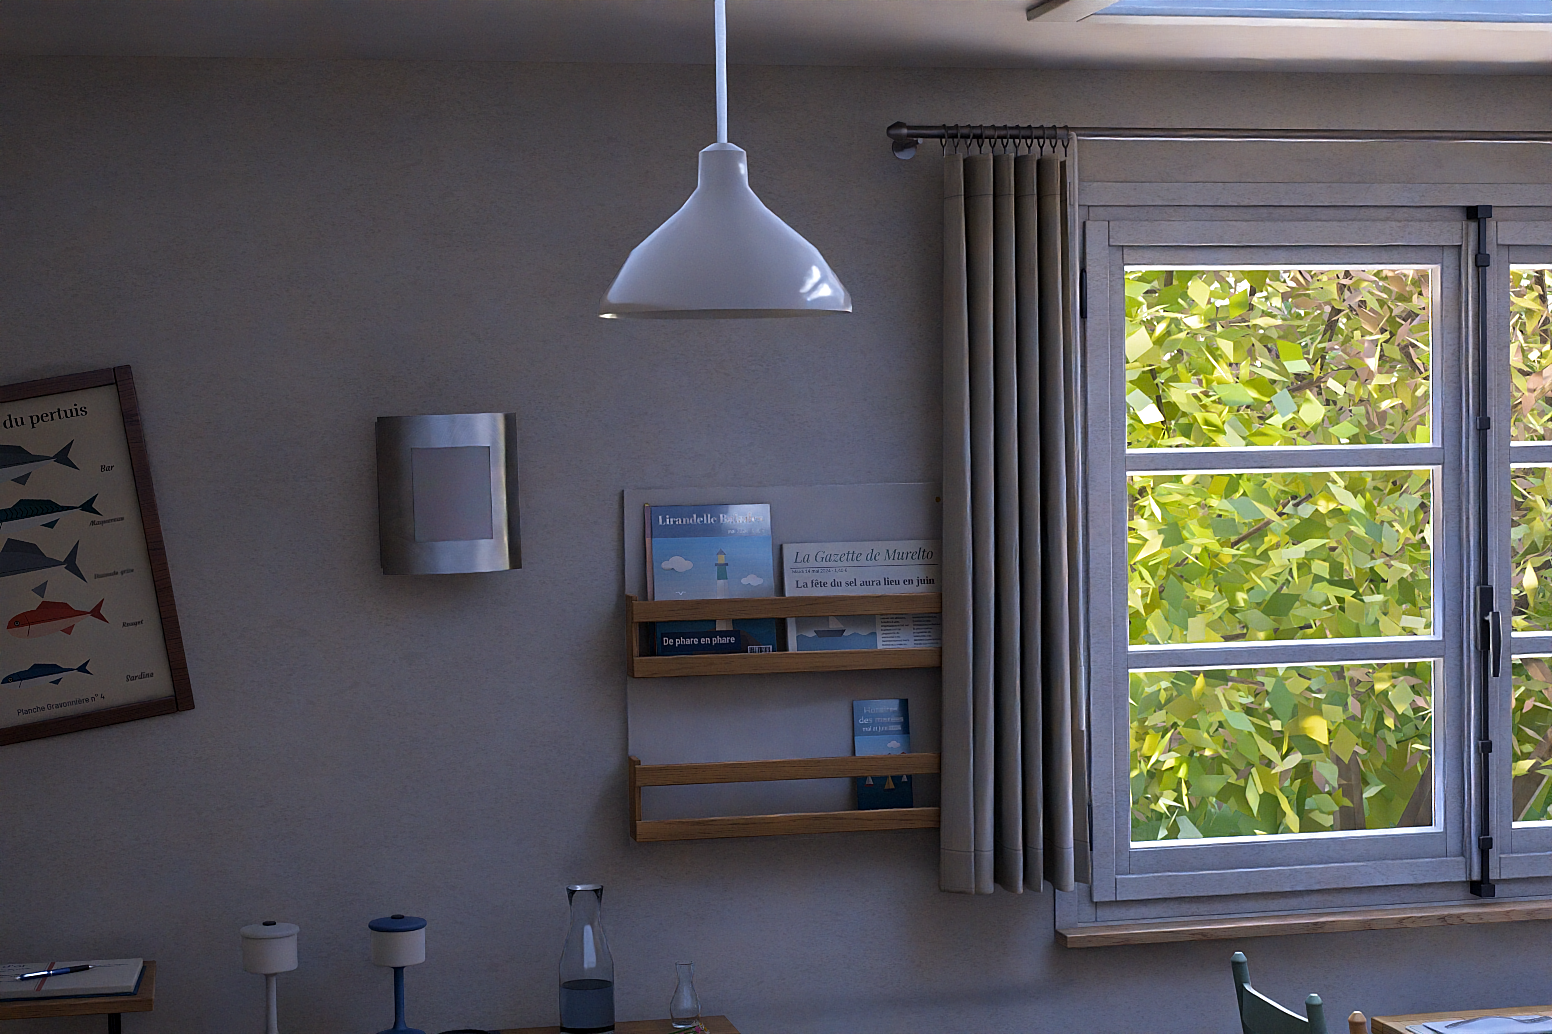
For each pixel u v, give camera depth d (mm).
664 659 4518
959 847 4590
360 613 4491
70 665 4381
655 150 4572
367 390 4481
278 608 4462
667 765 4526
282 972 4319
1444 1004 4947
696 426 4604
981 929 4748
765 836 4642
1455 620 4929
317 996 4498
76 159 4366
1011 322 4544
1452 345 4908
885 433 4677
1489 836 4913
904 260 4673
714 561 4581
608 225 4559
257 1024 4478
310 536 4469
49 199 4359
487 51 4391
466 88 4498
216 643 4442
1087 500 4754
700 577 4572
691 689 4604
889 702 4680
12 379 4356
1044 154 4722
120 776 4416
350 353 4472
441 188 4495
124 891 4424
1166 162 4771
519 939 4569
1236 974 4514
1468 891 4952
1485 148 4904
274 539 4456
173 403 4413
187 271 4410
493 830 4553
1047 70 4718
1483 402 4881
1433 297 4917
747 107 4603
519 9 3951
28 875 4389
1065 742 4582
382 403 4487
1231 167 4798
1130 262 4768
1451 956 4947
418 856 4527
